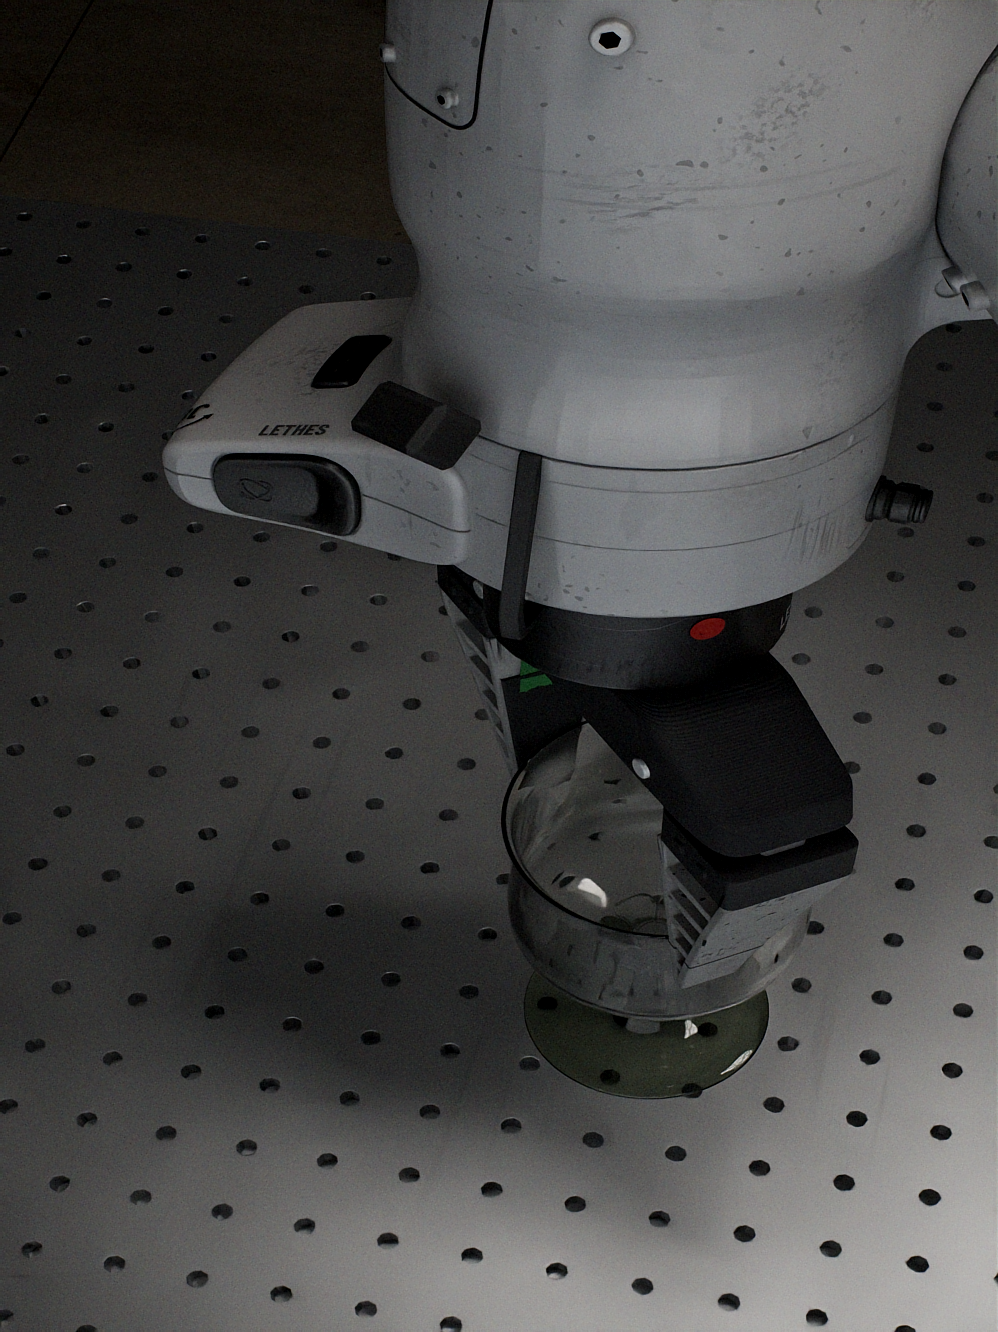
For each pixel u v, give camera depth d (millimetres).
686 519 377
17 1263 657
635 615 399
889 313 370
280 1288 656
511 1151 674
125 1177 672
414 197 345
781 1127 677
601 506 376
